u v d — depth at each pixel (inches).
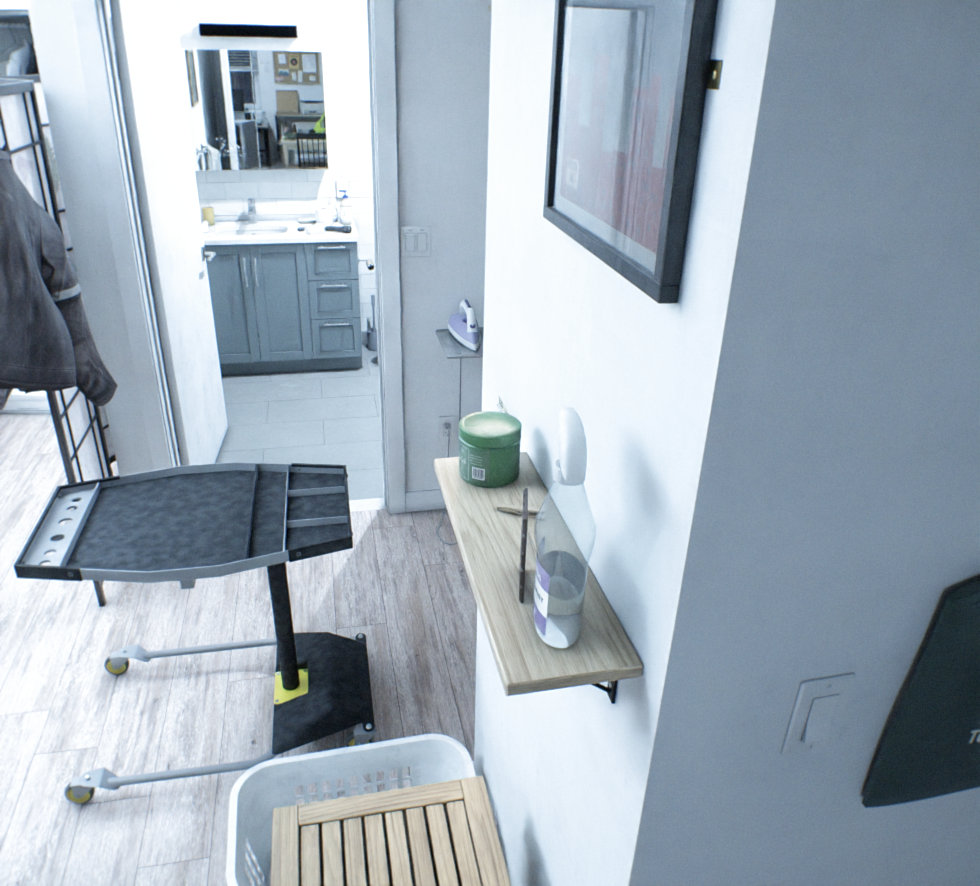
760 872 39.57
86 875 74.13
